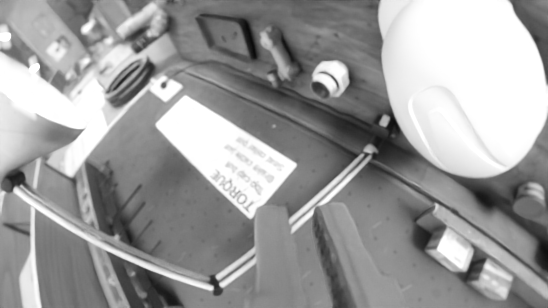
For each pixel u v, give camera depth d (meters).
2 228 0.470
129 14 1.200
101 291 0.481
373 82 0.361
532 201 0.173
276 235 0.060
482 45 0.096
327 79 0.367
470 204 0.320
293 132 0.551
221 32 0.572
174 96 0.824
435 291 0.277
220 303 0.385
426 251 0.294
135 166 0.679
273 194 0.480
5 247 0.434
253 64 0.616
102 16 1.436
